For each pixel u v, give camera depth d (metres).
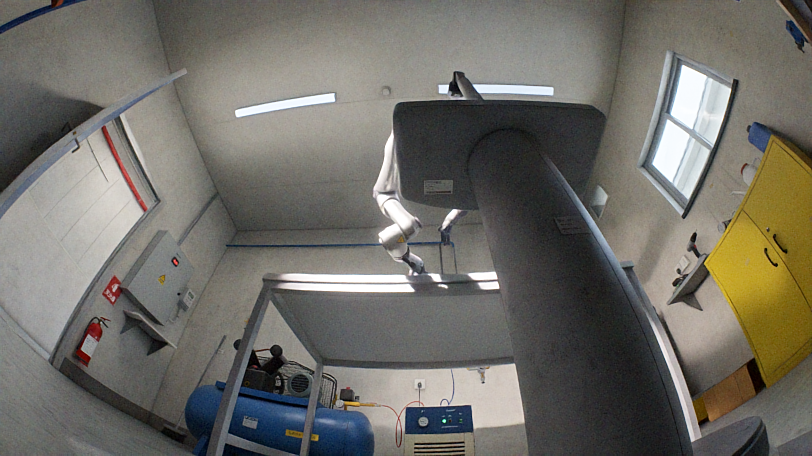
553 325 0.247
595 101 2.548
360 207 3.593
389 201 1.052
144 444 0.649
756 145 0.739
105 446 0.306
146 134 2.184
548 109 0.528
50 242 1.697
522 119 0.536
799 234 0.407
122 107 1.198
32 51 0.622
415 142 0.582
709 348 1.173
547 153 0.581
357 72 2.540
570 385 0.197
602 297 0.236
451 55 2.408
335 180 3.344
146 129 2.176
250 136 2.974
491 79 2.530
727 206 1.154
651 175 2.123
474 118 0.542
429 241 3.521
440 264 3.167
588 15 1.990
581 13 1.992
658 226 1.961
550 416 0.195
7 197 0.393
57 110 1.062
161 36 2.105
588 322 0.224
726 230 0.939
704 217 1.394
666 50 1.510
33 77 0.722
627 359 0.182
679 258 1.671
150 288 2.064
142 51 1.905
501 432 1.764
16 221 1.165
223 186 3.433
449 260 3.255
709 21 0.937
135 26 1.704
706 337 1.233
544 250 0.310
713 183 1.284
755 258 0.705
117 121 1.818
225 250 3.616
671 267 1.765
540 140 0.562
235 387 0.670
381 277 0.973
